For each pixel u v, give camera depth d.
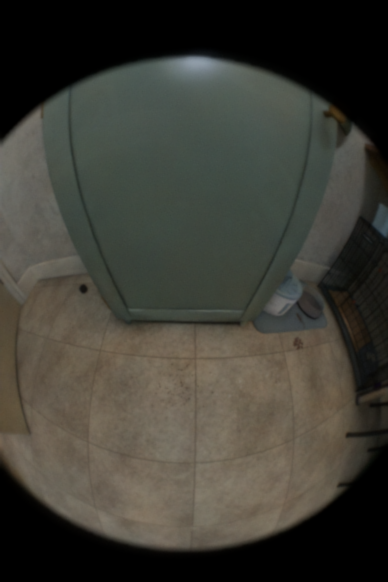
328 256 0.466
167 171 0.111
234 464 0.185
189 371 0.357
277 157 0.078
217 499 0.105
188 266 0.229
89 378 0.321
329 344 0.374
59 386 0.283
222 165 0.103
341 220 0.289
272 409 0.274
